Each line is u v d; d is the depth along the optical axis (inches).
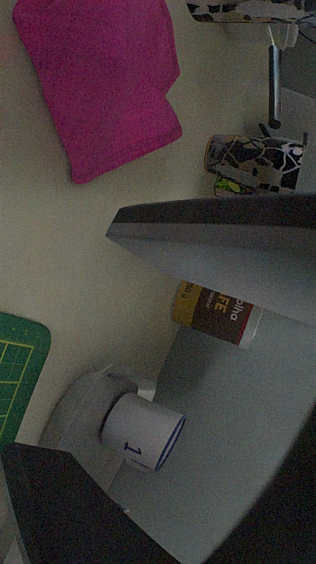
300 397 18.78
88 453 13.56
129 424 13.49
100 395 12.55
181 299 17.59
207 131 14.09
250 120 19.99
